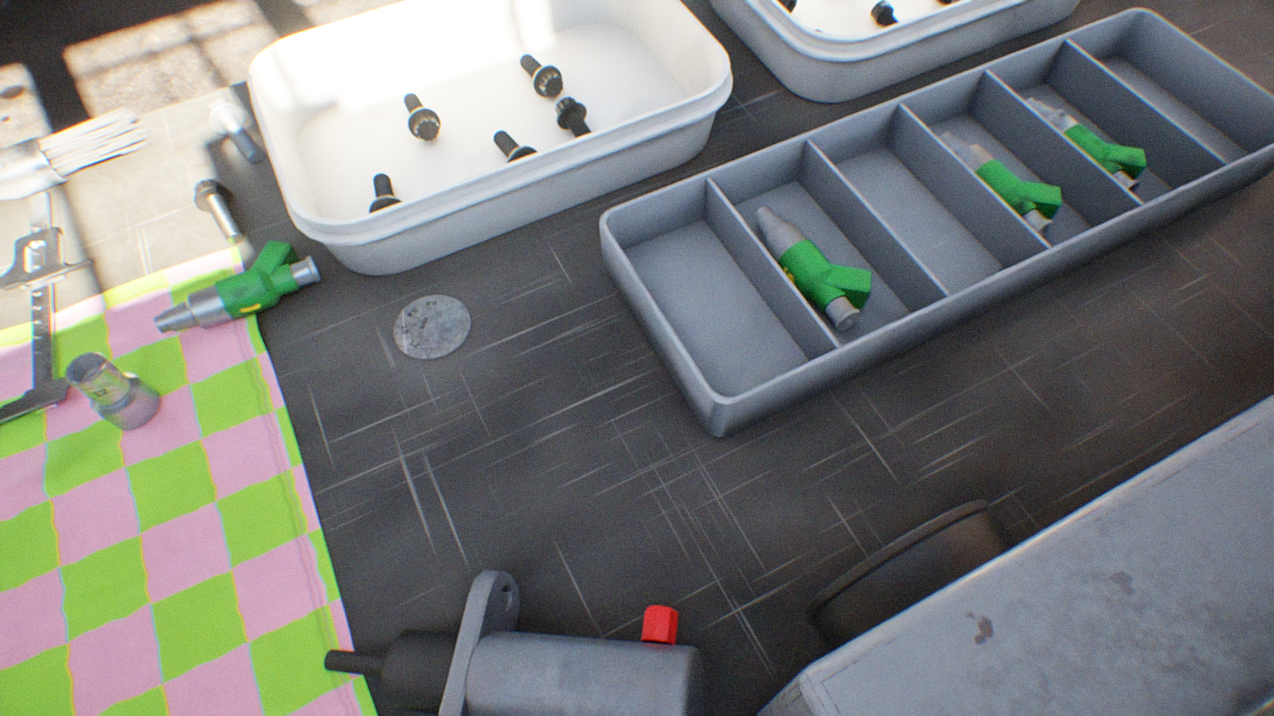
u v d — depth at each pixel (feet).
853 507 1.030
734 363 1.140
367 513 1.042
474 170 1.367
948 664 0.579
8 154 1.321
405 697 0.844
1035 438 1.077
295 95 1.401
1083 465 1.053
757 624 0.952
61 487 1.056
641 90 1.471
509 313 1.214
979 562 0.684
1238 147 1.354
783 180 1.317
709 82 1.359
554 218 1.319
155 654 0.947
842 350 1.028
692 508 1.035
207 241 1.312
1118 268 1.232
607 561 0.999
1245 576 0.607
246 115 1.483
